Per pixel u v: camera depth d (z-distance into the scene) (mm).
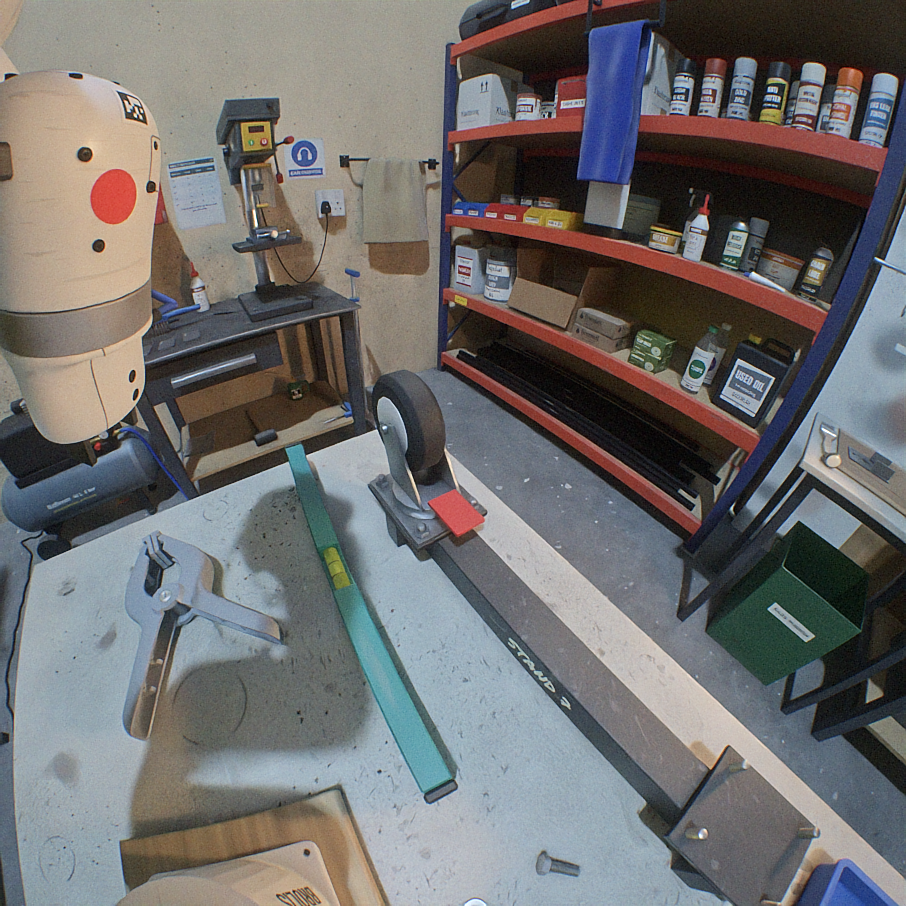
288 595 323
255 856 140
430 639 297
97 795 152
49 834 115
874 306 706
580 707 219
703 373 1043
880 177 378
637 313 1709
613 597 1128
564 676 235
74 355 105
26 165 53
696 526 1202
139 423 1480
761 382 884
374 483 379
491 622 296
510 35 924
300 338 1784
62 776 153
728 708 786
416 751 188
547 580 345
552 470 1643
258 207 957
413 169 1470
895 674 560
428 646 292
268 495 426
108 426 146
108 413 141
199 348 993
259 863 134
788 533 866
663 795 163
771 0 356
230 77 887
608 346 1324
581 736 228
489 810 189
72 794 145
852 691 622
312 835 160
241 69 887
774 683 814
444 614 315
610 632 298
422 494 348
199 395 1613
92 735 187
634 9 631
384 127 1347
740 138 601
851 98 345
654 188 1286
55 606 269
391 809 189
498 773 210
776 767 178
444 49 1200
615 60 668
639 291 1646
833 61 452
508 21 913
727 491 1054
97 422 137
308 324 1765
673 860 145
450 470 345
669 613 1065
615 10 629
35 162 54
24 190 57
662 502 1311
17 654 748
